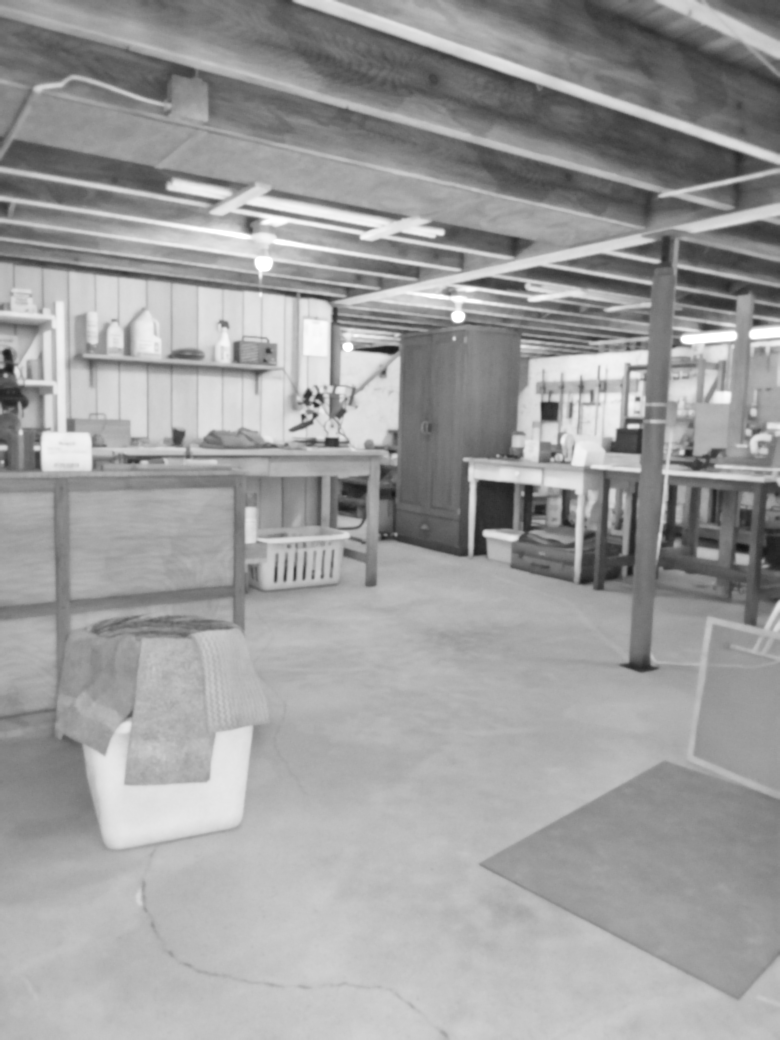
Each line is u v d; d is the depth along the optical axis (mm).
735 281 4972
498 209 3099
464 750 2595
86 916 1684
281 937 1632
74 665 1991
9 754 2473
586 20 1970
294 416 5527
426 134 2723
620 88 2055
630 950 1621
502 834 2068
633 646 3519
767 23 1701
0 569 2481
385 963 1562
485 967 1558
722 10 1620
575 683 3306
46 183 3210
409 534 6936
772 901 1784
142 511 2698
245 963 1551
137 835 1944
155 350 4790
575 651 3780
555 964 1572
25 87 2069
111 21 1781
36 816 2097
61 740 2590
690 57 2182
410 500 6911
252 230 3689
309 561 5015
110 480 2623
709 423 5448
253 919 1689
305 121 2482
